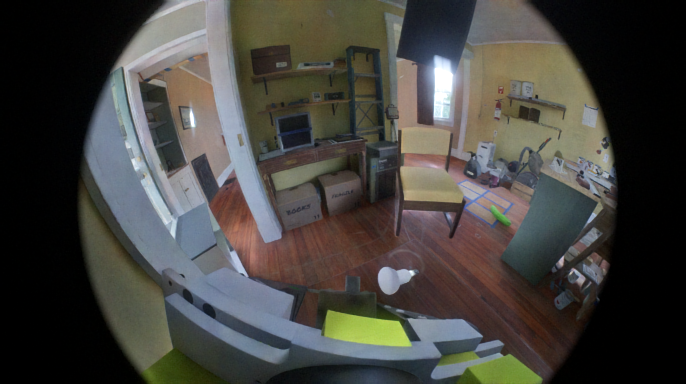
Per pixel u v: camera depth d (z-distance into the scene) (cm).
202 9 49.6
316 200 154.3
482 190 188.3
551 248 55.0
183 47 64.6
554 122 108.9
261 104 124.6
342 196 163.9
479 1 63.6
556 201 50.6
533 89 119.3
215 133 295.0
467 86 224.9
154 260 11.7
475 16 92.6
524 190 153.4
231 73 70.9
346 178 162.2
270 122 136.4
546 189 56.1
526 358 8.8
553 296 51.4
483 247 109.9
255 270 114.0
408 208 119.4
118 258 6.9
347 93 152.6
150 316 8.4
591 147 63.7
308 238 144.2
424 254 31.3
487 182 202.0
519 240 79.2
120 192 8.2
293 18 91.7
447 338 5.3
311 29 104.1
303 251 131.0
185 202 156.2
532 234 68.9
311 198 150.9
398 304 23.1
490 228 126.5
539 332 39.7
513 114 169.5
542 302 53.3
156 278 11.7
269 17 82.9
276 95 126.4
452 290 23.2
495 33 110.1
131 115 56.1
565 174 47.9
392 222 153.5
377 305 11.7
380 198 181.0
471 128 258.8
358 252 126.3
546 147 134.3
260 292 6.2
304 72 114.2
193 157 191.2
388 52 141.9
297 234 149.8
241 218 179.4
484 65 174.5
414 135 133.3
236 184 283.0
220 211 198.6
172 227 71.4
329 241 139.4
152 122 100.5
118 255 7.0
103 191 5.5
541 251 62.2
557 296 47.9
